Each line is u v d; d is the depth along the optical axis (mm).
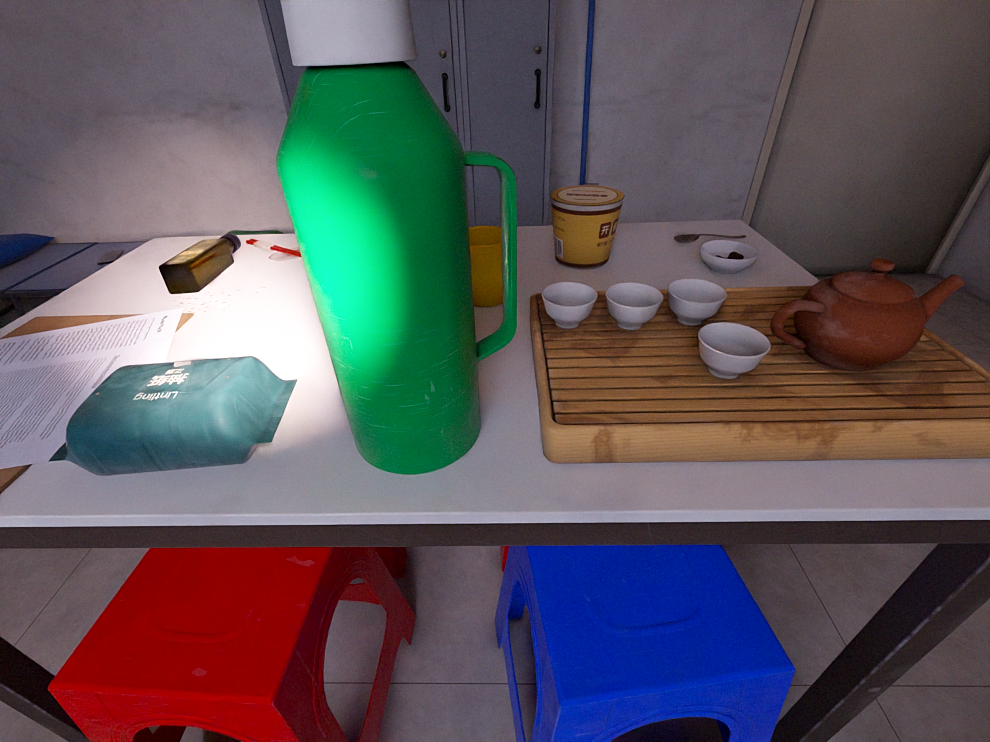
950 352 466
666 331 518
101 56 1874
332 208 277
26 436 471
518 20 1421
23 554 1225
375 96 263
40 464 446
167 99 1959
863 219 2206
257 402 437
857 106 1935
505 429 461
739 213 2193
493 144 1626
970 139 1999
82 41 1846
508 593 847
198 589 647
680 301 502
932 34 1789
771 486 392
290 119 280
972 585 440
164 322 657
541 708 605
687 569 643
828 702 631
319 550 689
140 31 1824
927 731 851
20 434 473
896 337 405
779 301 564
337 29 246
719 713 573
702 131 1993
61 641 1040
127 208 2232
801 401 415
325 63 255
